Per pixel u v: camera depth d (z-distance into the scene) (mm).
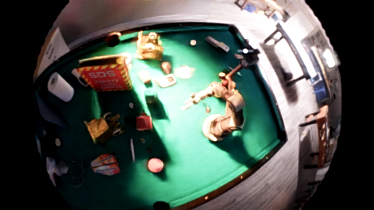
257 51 544
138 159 679
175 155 741
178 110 822
